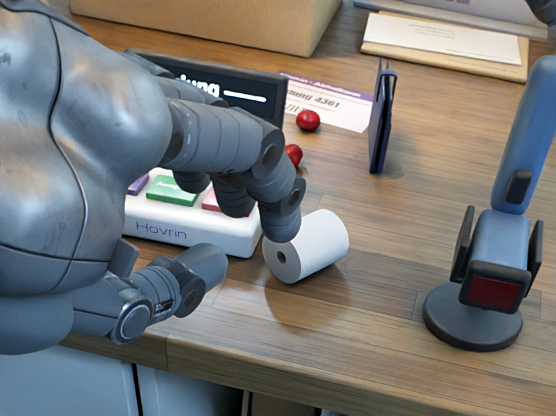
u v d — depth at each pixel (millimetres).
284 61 903
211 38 920
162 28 923
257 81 616
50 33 243
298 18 880
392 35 974
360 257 632
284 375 533
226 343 538
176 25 917
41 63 241
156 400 661
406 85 892
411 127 815
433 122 829
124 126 255
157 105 265
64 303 302
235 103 629
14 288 254
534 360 561
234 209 444
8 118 242
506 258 488
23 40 235
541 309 607
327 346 548
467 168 763
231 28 907
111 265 280
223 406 958
